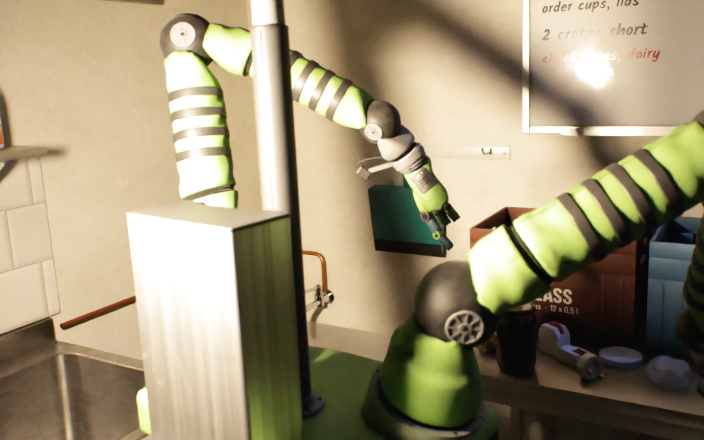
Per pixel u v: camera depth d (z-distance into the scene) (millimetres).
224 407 839
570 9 1855
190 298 843
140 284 906
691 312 1046
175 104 1195
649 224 844
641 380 1458
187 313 852
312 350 1247
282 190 950
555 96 1918
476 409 941
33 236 1732
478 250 894
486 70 2015
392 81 2175
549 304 1682
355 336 2432
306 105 1236
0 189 1649
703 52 1716
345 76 2257
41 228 1750
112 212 1951
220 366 829
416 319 928
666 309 1547
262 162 952
